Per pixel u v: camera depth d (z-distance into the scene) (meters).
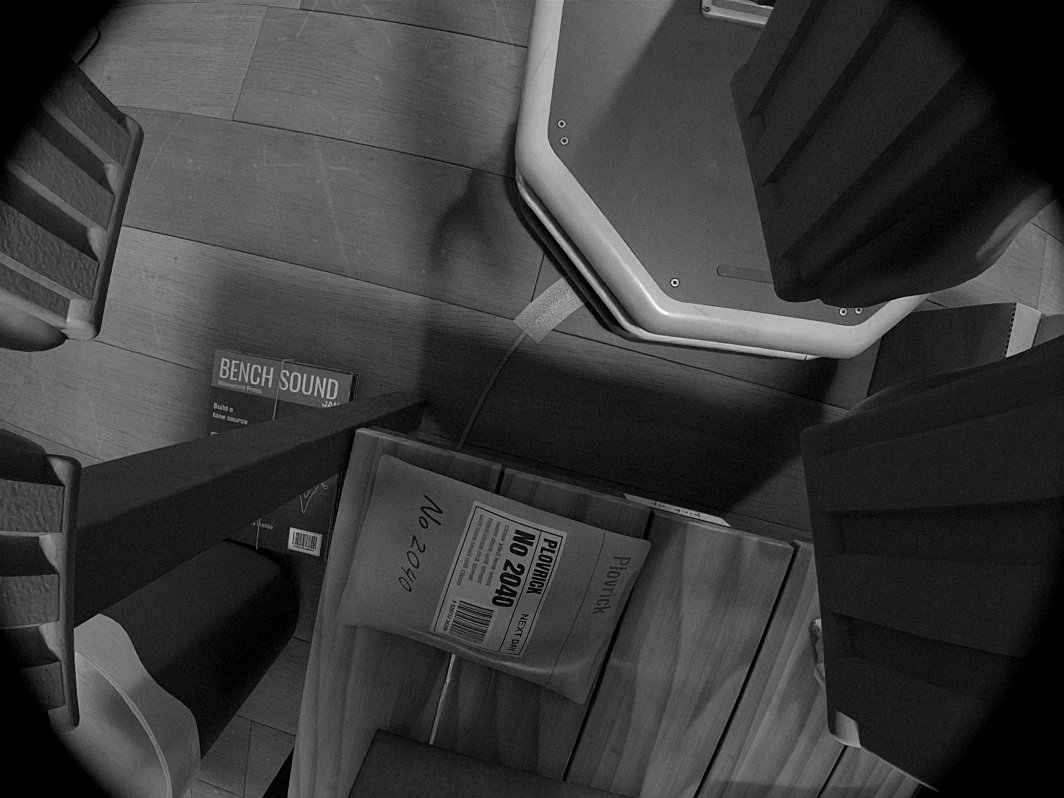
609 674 0.441
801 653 0.433
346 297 0.708
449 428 0.720
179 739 0.432
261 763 0.788
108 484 0.195
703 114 0.422
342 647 0.448
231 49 0.679
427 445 0.439
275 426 0.359
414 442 0.438
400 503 0.415
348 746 0.459
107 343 0.728
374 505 0.429
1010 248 0.663
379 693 0.451
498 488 0.446
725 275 0.433
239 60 0.680
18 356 0.736
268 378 0.693
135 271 0.715
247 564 0.688
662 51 0.417
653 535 0.428
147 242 0.710
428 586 0.395
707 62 0.417
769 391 0.699
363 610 0.433
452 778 0.420
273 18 0.672
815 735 0.441
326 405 0.694
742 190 0.427
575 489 0.428
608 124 0.426
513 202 0.687
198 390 0.729
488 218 0.691
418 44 0.670
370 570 0.429
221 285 0.713
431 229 0.695
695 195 0.429
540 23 0.423
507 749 0.452
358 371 0.717
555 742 0.450
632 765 0.450
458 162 0.685
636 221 0.433
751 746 0.444
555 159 0.431
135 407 0.735
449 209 0.691
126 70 0.686
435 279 0.701
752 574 0.428
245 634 0.600
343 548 0.439
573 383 0.708
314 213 0.698
